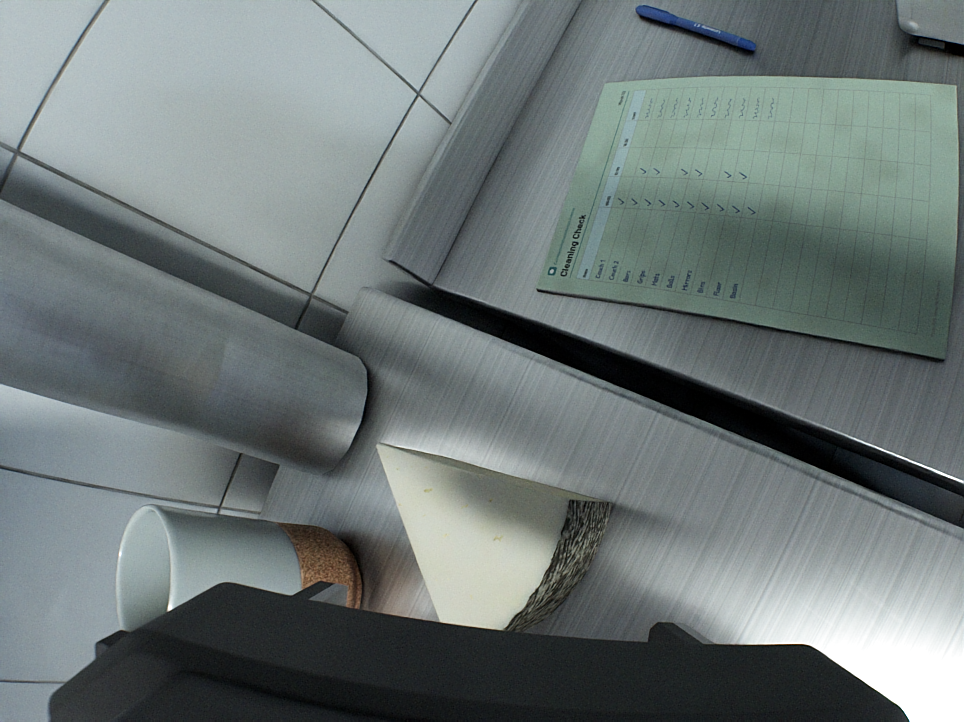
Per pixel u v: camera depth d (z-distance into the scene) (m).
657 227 0.397
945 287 0.274
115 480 0.359
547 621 0.257
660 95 0.430
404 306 0.378
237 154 0.359
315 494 0.373
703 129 0.398
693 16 0.442
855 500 0.199
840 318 0.307
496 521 0.223
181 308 0.276
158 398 0.270
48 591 0.331
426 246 0.492
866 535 0.193
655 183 0.409
